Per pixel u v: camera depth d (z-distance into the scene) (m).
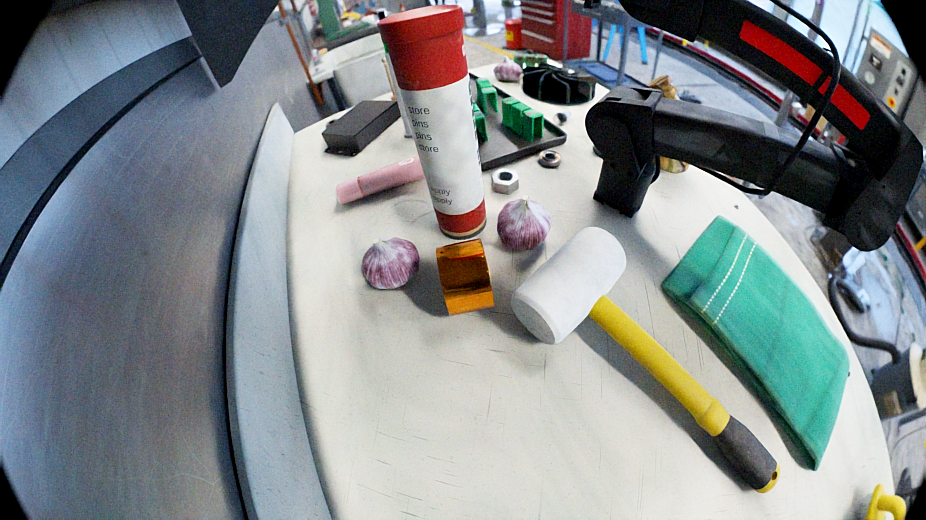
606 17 1.476
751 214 0.295
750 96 2.330
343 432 0.233
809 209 1.293
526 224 0.279
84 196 0.072
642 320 0.251
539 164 0.379
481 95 0.453
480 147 0.407
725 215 0.300
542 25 2.268
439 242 0.329
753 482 0.135
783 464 0.140
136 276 0.116
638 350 0.209
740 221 0.292
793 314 0.202
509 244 0.294
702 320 0.235
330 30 1.258
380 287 0.289
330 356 0.274
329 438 0.231
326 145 0.494
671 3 0.116
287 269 0.342
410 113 0.205
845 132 0.071
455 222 0.302
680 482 0.169
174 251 0.162
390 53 0.165
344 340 0.281
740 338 0.204
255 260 0.269
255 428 0.169
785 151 0.129
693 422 0.194
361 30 1.288
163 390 0.113
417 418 0.235
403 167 0.363
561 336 0.221
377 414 0.240
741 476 0.153
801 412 0.149
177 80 0.172
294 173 0.462
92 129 0.070
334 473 0.213
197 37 0.191
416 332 0.277
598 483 0.186
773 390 0.169
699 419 0.177
